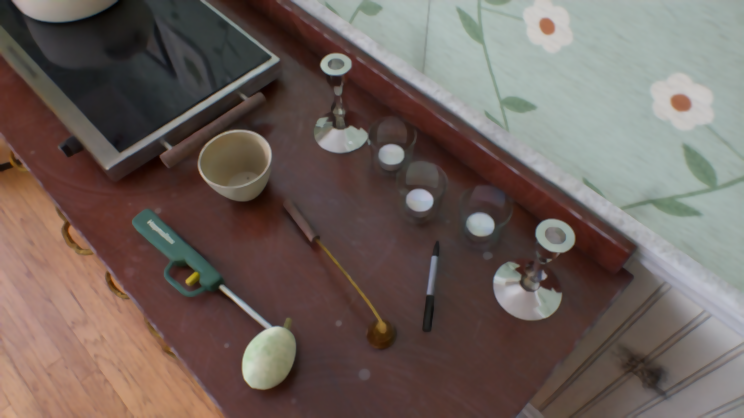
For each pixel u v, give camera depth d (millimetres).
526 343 691
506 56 715
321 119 887
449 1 730
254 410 650
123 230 784
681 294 737
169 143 822
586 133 694
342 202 807
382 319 670
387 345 685
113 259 760
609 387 1026
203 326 707
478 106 817
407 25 824
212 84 865
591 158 713
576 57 635
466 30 739
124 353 1631
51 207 1911
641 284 785
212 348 691
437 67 832
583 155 721
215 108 864
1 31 941
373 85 897
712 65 525
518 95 742
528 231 778
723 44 506
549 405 1275
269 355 629
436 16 766
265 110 905
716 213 624
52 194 819
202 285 721
